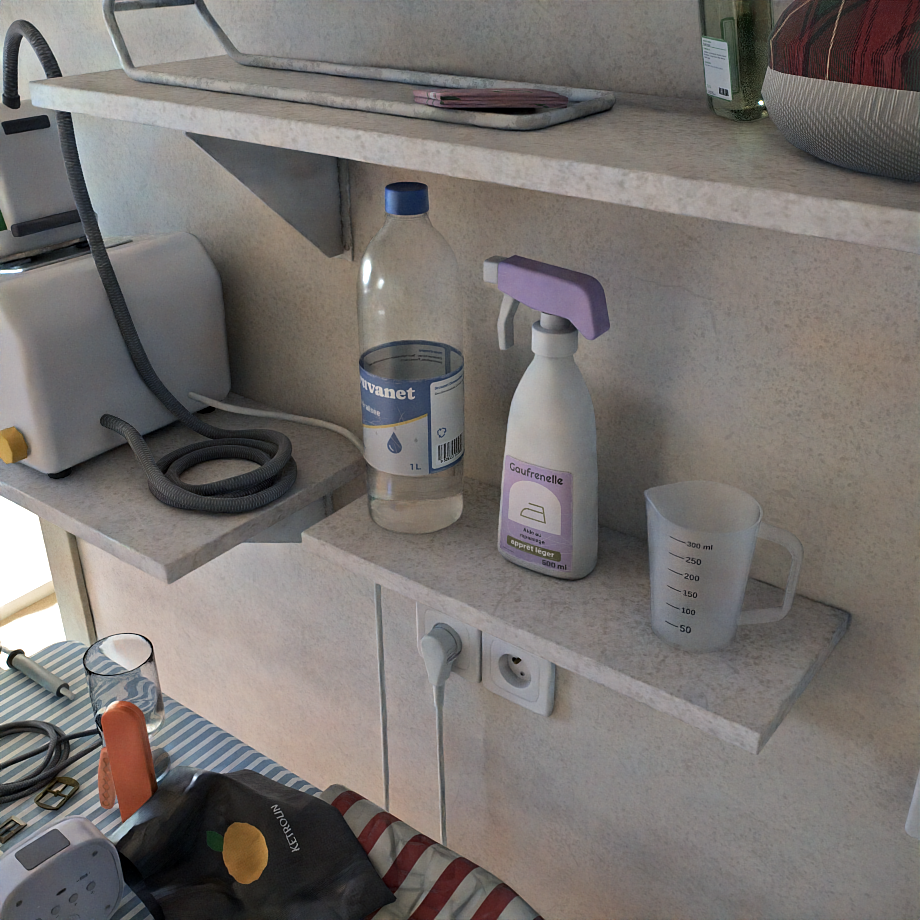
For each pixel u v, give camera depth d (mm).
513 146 588
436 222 910
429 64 853
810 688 855
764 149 577
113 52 1087
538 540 833
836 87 502
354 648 1224
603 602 817
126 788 1056
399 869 1050
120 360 994
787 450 787
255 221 1051
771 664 749
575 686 1022
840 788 874
